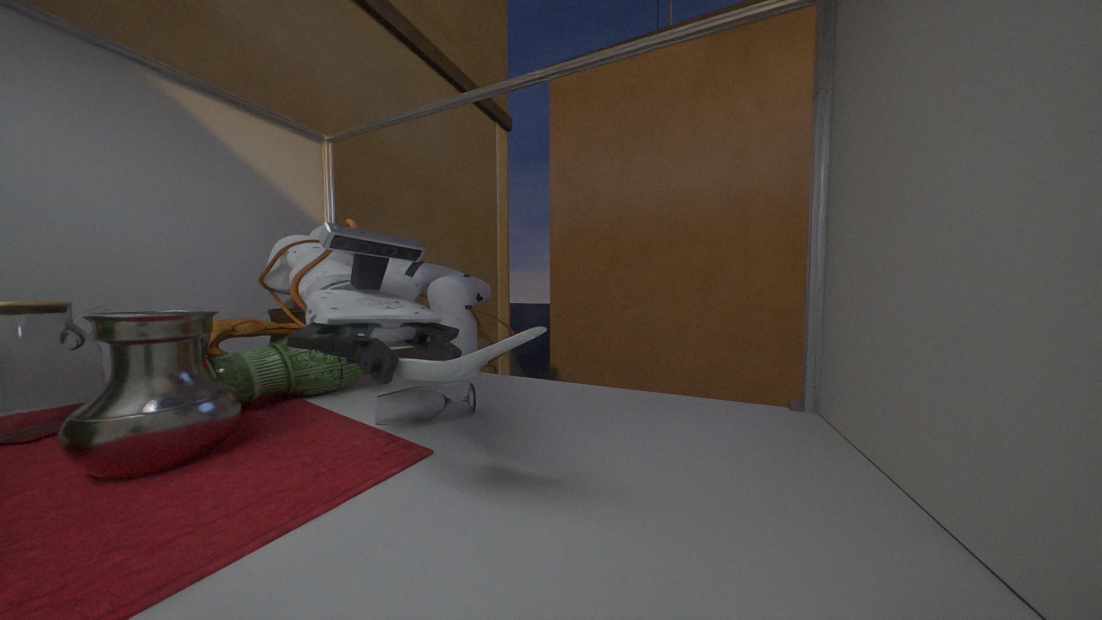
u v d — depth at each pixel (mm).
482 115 2028
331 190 928
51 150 529
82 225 557
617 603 191
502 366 2293
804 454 370
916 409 286
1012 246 204
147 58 609
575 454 369
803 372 509
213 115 708
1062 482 175
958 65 248
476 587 201
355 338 239
